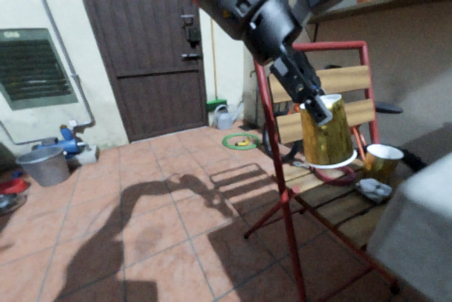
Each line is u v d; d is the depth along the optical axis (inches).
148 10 63.00
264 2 9.24
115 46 62.89
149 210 43.10
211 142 74.88
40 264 32.70
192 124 87.35
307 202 18.64
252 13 9.42
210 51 77.19
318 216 17.89
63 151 55.04
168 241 35.62
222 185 50.16
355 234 15.16
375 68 42.41
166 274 30.19
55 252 34.62
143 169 59.12
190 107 84.25
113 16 59.39
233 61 83.65
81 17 55.71
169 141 77.70
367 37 42.22
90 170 60.04
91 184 53.19
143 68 69.36
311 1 8.19
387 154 20.45
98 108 67.19
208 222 39.29
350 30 44.79
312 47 19.84
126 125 73.54
